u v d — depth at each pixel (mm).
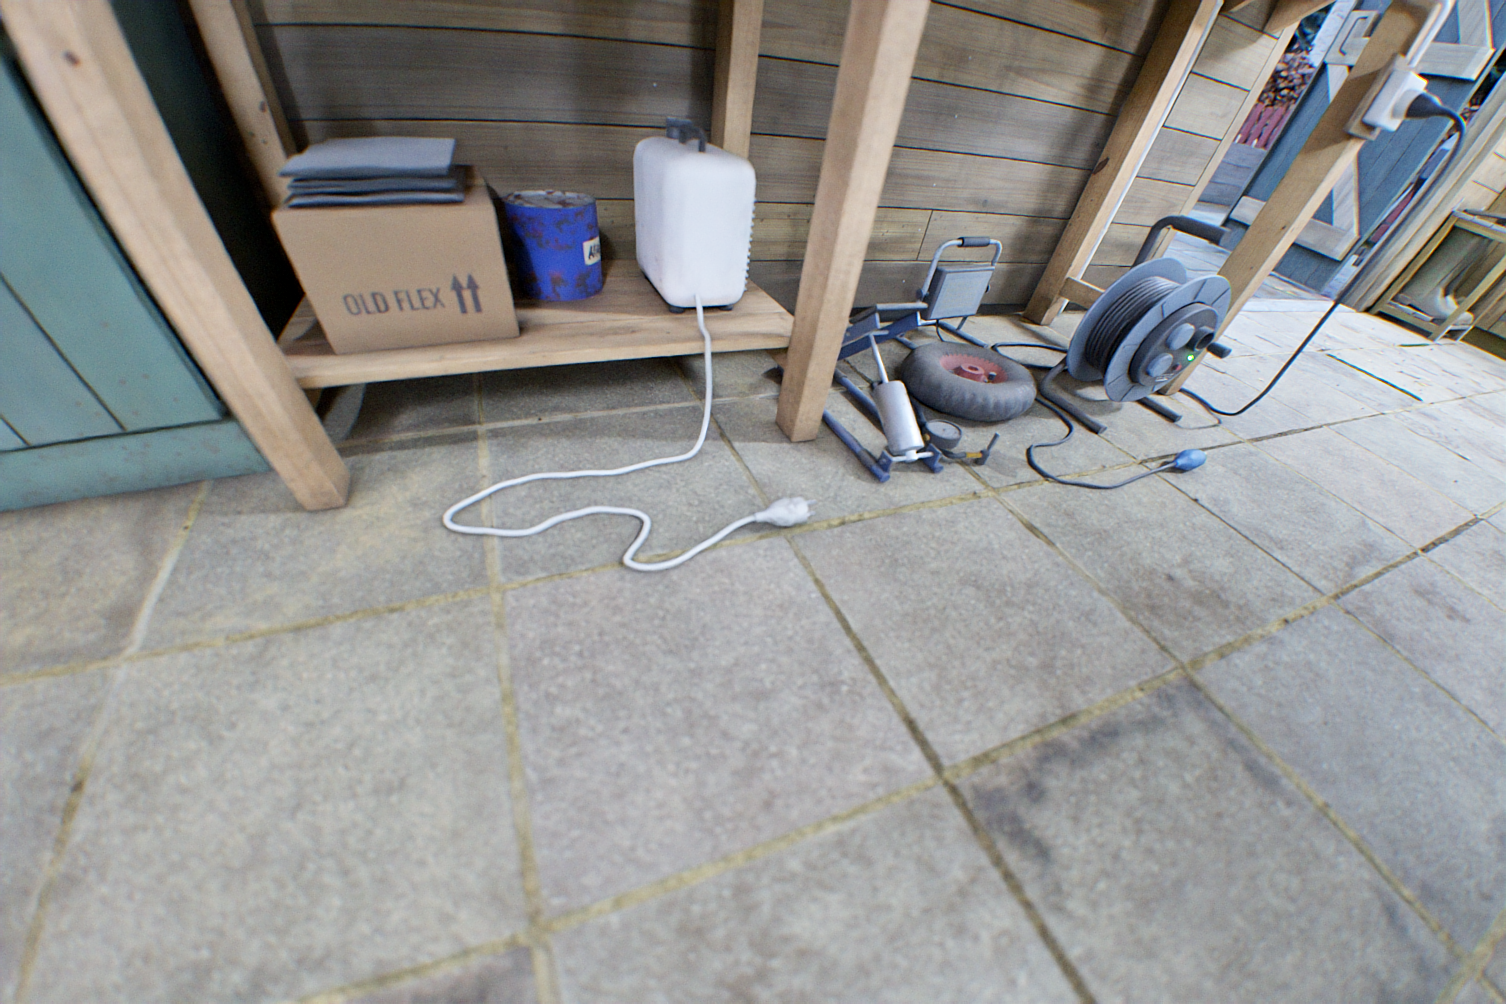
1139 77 995
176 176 387
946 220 1137
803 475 773
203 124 582
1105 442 939
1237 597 667
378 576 564
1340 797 468
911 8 444
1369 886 405
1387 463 1017
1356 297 2094
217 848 360
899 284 1226
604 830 403
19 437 507
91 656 455
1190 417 1062
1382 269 1987
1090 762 481
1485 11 1434
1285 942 372
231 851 360
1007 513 754
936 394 917
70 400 504
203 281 417
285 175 482
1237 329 1606
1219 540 756
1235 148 4572
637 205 781
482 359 630
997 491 795
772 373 1006
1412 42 626
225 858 356
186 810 375
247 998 299
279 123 623
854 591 616
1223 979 353
